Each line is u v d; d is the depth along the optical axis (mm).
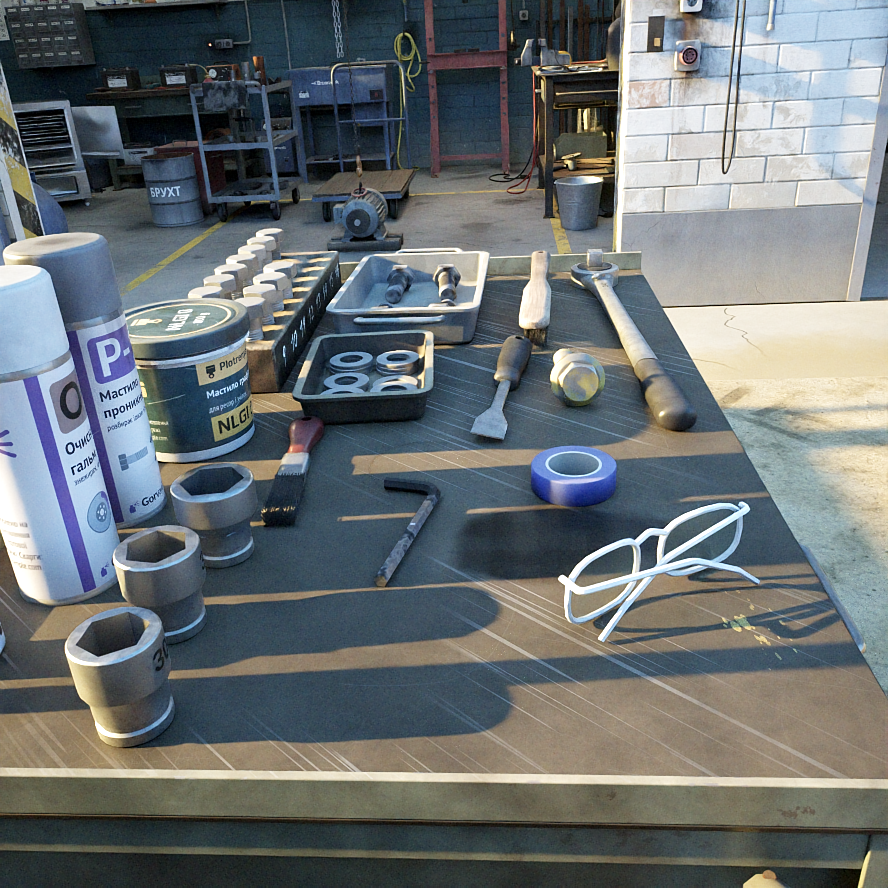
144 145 7534
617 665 455
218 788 372
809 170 3367
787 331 3288
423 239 5108
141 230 5842
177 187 5790
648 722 417
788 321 3393
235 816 380
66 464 503
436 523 597
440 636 485
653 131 3342
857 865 376
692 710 423
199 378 674
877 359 2974
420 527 584
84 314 549
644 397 777
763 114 3288
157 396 674
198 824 393
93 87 7725
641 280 1128
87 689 402
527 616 497
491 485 643
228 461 704
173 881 448
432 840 387
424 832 385
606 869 422
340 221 4851
